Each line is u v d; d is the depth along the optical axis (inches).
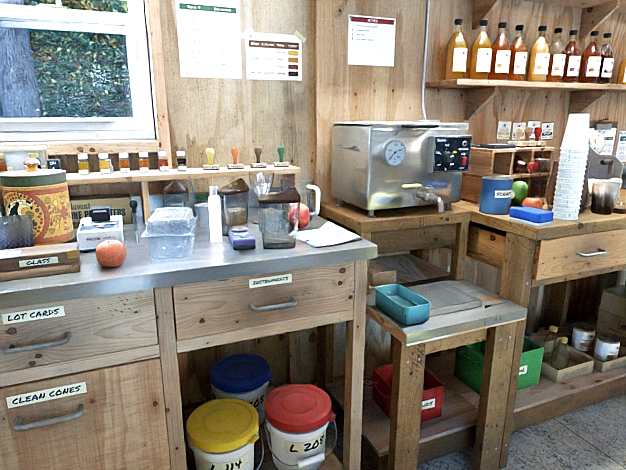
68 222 44.06
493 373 57.80
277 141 68.39
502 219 57.91
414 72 70.16
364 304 48.82
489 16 73.03
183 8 59.19
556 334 89.70
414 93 71.03
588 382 73.56
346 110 67.26
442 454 63.03
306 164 71.09
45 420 37.30
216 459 48.88
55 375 38.13
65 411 39.08
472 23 71.92
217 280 41.62
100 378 39.58
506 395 59.84
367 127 55.41
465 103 75.10
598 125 86.96
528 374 71.29
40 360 37.31
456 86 69.69
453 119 75.05
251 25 63.01
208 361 72.58
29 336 36.55
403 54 68.70
